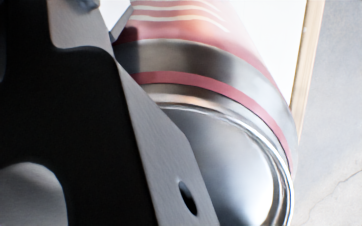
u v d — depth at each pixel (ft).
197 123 0.226
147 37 0.247
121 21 0.209
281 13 1.057
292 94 1.172
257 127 0.230
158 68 0.230
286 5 1.052
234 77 0.240
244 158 0.241
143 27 0.267
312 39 1.114
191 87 0.224
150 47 0.240
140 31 0.260
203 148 0.236
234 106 0.228
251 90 0.243
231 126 0.230
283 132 0.255
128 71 0.231
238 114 0.224
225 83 0.234
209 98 0.223
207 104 0.215
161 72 0.228
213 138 0.232
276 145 0.242
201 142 0.233
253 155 0.239
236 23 0.357
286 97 1.168
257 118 0.235
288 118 0.267
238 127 0.230
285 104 0.269
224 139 0.233
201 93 0.223
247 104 0.234
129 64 0.234
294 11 1.065
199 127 0.228
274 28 1.068
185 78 0.226
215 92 0.227
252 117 0.232
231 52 0.253
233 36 0.295
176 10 0.306
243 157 0.240
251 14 1.033
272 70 1.118
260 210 0.265
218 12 0.345
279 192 0.258
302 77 1.154
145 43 0.242
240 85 0.239
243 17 1.030
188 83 0.224
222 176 0.248
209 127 0.228
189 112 0.223
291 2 1.053
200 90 0.224
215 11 0.341
